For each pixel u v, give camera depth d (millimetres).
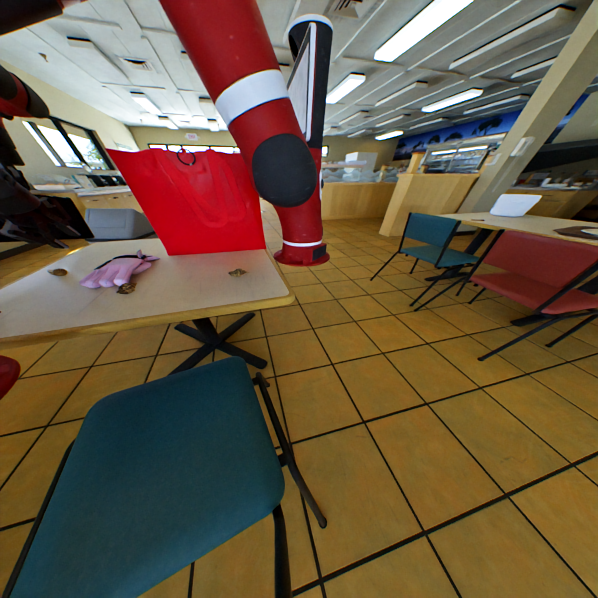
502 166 2481
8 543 508
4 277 1890
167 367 983
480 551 496
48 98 3444
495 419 769
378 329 1229
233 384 521
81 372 958
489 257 934
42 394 860
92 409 467
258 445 403
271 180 319
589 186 2910
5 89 396
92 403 825
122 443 406
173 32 2287
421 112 5049
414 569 473
